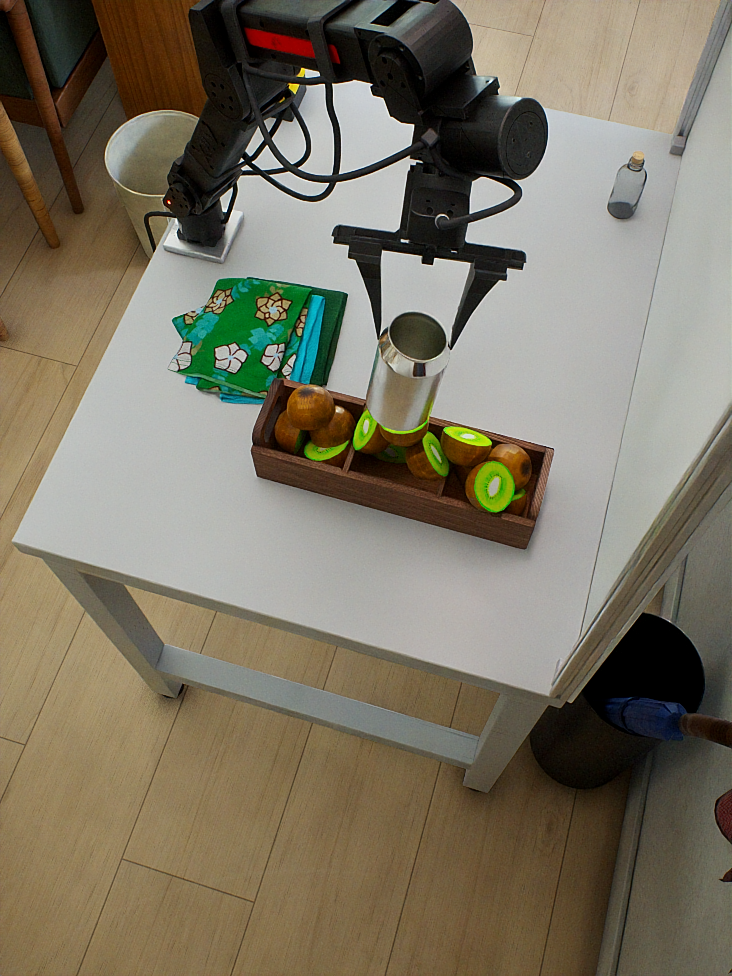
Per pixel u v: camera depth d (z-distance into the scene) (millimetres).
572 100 2467
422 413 921
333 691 1815
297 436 1118
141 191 2220
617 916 1563
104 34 2027
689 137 1346
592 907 1653
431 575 1107
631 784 1721
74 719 1795
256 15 854
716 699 1372
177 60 2031
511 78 2501
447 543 1124
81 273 2238
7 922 1647
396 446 1117
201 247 1298
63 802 1731
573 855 1689
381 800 1730
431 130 778
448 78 804
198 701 1808
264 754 1766
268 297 1242
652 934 1378
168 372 1227
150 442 1183
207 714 1798
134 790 1740
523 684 1052
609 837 1701
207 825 1713
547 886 1667
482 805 1726
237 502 1148
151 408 1204
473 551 1119
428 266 1297
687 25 2583
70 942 1633
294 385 1140
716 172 975
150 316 1264
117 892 1667
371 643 1073
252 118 982
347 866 1683
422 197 773
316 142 1393
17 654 1849
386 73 769
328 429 1111
